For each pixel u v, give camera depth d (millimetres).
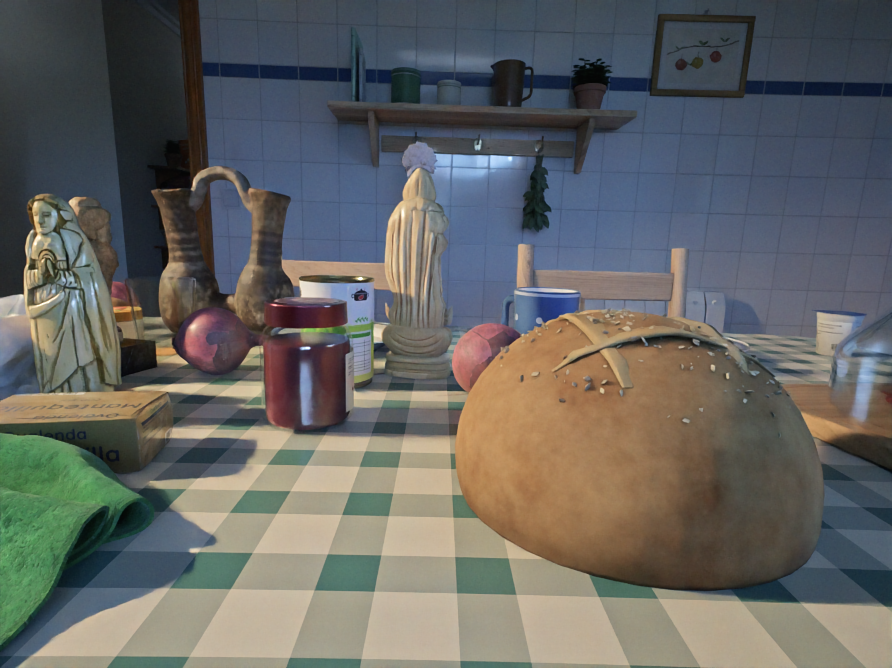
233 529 256
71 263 377
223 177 735
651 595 217
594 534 223
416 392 501
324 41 1935
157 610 200
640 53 1951
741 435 226
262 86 1963
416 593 213
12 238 3479
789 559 230
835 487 325
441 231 532
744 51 1942
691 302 2006
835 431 390
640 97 1980
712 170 2032
